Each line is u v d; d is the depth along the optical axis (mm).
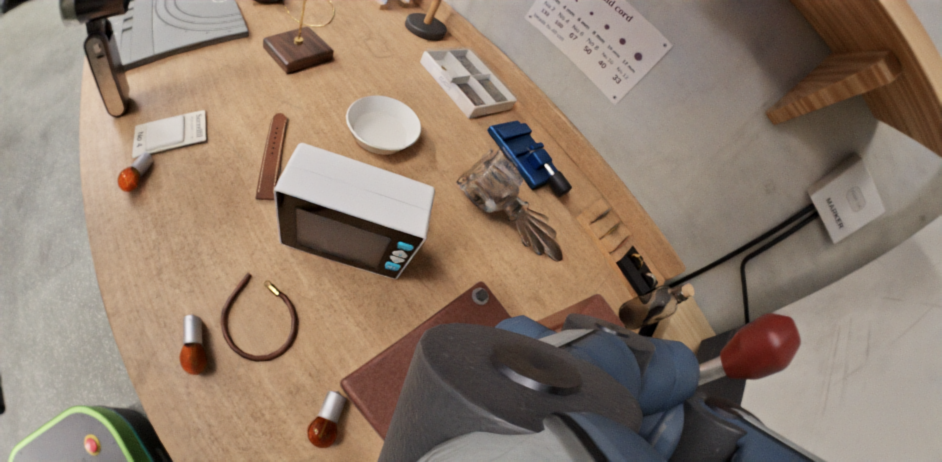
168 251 218
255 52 360
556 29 462
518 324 85
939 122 59
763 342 92
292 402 212
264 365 217
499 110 489
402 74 449
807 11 188
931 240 108
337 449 208
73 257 619
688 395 50
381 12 520
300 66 370
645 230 467
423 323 272
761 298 384
